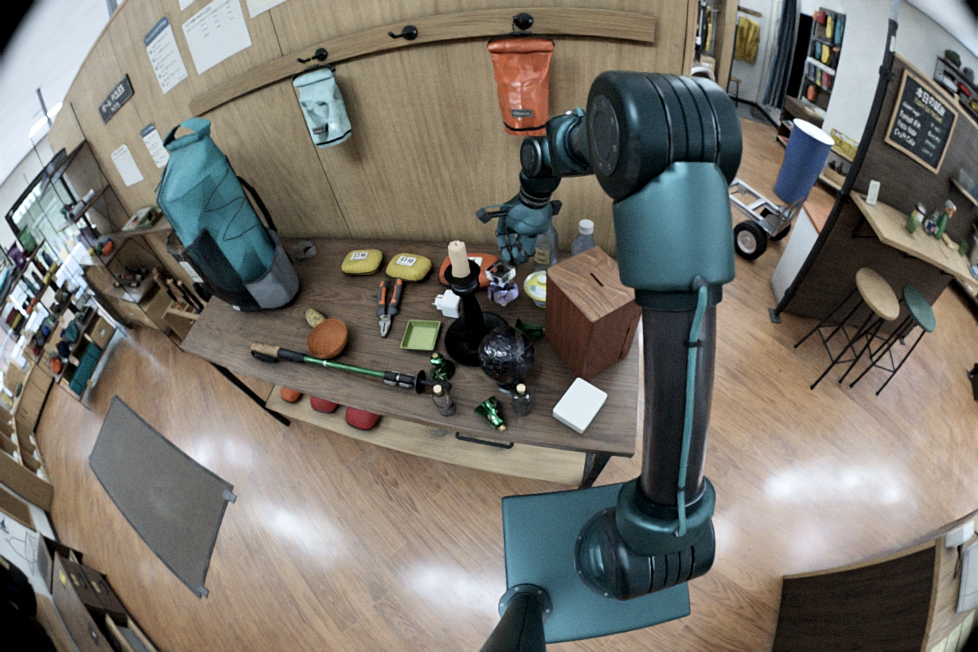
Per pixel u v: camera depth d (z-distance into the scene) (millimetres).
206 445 1514
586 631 439
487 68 677
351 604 1069
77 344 1560
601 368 797
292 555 1187
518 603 377
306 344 939
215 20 542
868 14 1017
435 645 970
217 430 1572
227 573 1091
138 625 723
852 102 1848
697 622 905
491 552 1202
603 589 452
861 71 1536
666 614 434
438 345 899
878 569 434
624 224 259
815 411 1334
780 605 837
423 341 904
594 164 293
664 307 259
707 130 204
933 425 1018
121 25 419
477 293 991
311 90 677
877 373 1357
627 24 514
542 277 894
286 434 1554
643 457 324
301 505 1334
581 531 552
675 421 281
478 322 812
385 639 980
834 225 1135
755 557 1011
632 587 314
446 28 593
